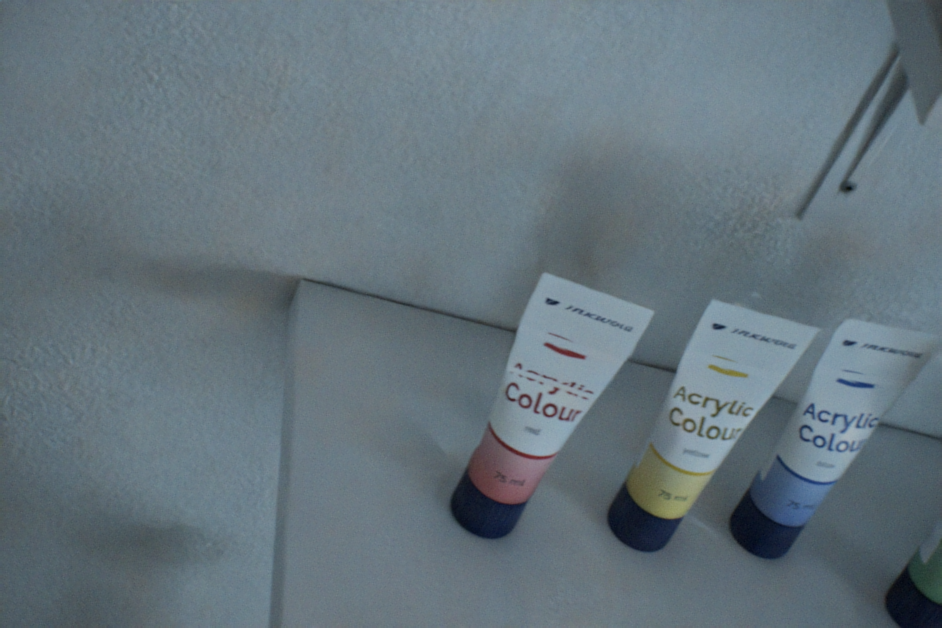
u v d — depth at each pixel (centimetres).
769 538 89.6
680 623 86.1
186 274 92.9
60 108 86.9
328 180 89.7
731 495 92.7
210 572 105.8
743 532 90.2
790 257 93.3
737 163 89.8
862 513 94.9
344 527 83.4
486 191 90.4
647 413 94.6
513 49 85.6
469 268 93.2
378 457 86.8
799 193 91.0
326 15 84.3
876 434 99.2
